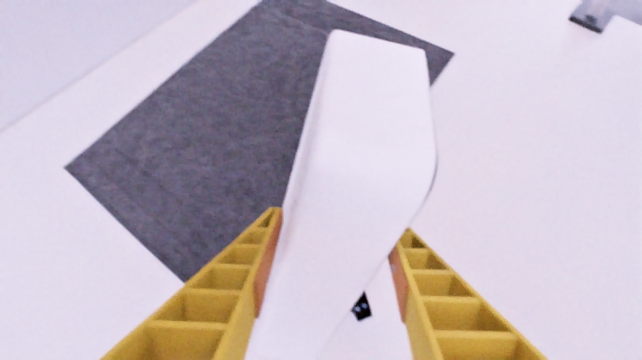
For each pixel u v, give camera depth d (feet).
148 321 0.263
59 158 1.859
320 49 2.099
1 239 1.660
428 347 0.248
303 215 0.350
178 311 0.295
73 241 1.635
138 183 1.744
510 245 1.511
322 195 0.327
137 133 1.888
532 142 1.739
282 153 1.776
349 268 0.408
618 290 1.401
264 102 1.936
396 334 1.376
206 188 1.709
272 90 1.972
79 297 1.512
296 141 1.805
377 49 0.452
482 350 0.256
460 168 1.696
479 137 1.770
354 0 2.309
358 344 1.368
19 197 1.762
